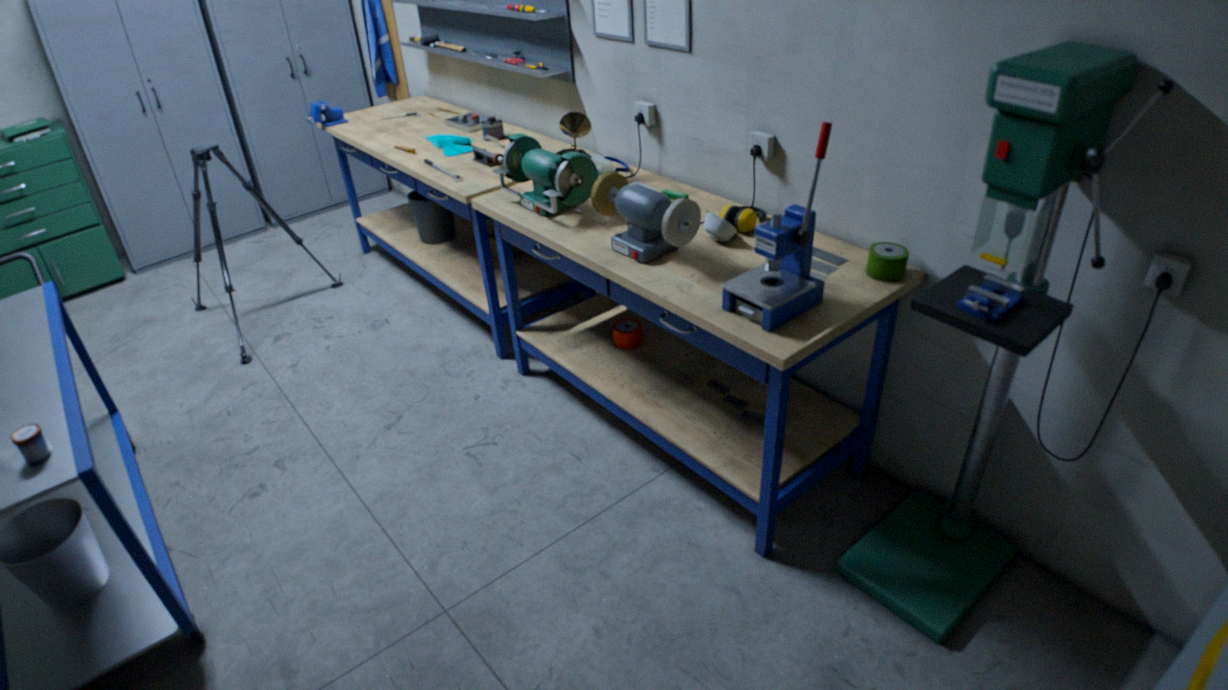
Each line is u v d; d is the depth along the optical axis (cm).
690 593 226.7
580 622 219.2
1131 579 203.1
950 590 214.9
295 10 441.2
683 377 282.5
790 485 232.9
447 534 251.3
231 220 469.5
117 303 410.8
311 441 296.5
